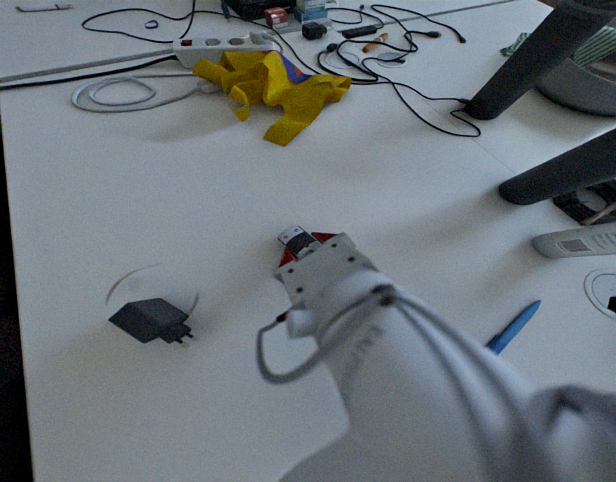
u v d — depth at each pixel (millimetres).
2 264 284
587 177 237
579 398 52
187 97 407
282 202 317
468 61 515
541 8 647
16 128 361
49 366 225
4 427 210
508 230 309
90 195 312
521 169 378
